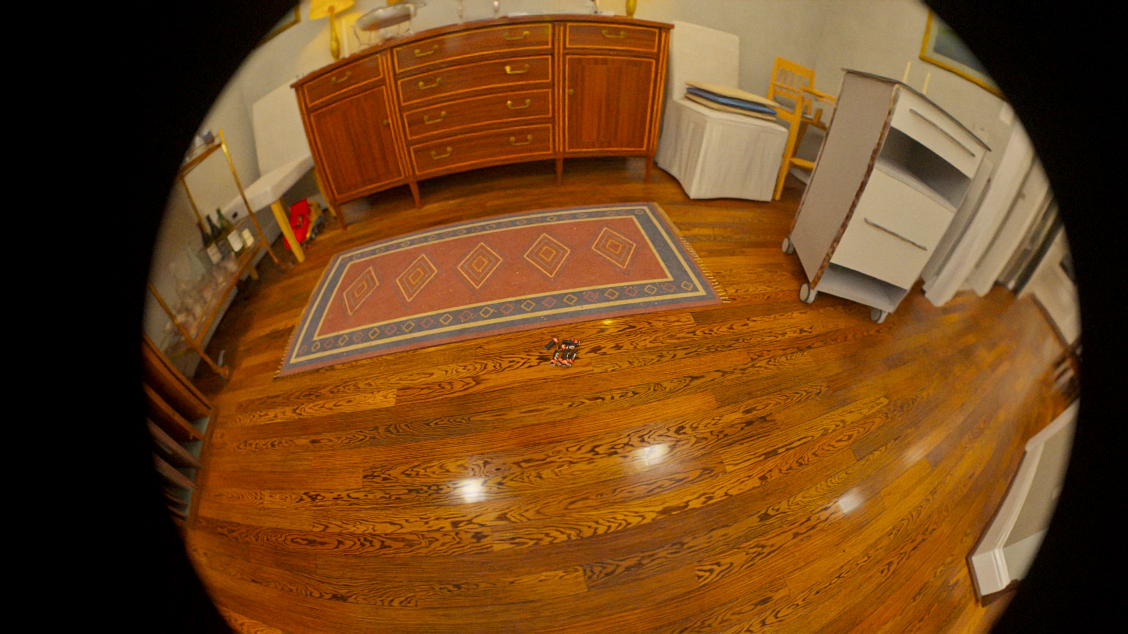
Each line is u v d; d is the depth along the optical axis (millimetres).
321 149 970
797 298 1134
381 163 1175
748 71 1571
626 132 1429
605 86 1213
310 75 654
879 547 561
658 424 784
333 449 651
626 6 1061
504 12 1058
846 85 691
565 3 1093
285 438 636
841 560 556
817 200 1009
